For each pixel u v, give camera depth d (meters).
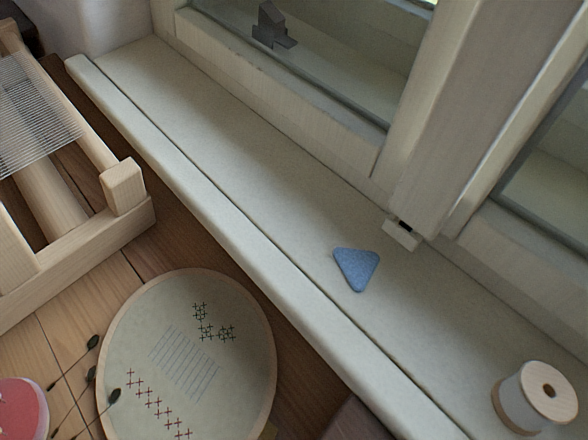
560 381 0.262
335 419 0.294
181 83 0.564
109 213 0.451
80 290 0.441
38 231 0.495
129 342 0.394
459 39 0.265
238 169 0.451
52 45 0.780
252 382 0.370
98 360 0.382
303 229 0.395
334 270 0.364
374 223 0.401
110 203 0.437
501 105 0.248
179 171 0.448
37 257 0.411
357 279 0.352
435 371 0.305
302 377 0.382
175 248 0.480
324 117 0.405
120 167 0.430
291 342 0.405
